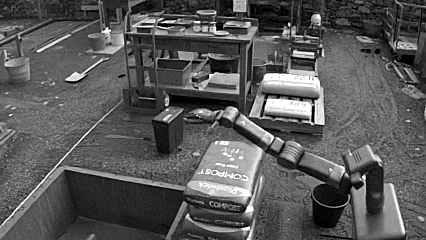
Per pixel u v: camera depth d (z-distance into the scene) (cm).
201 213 227.6
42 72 557.7
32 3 927.9
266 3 708.7
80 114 429.1
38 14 871.3
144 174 325.4
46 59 613.5
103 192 333.0
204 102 454.9
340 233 259.0
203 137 382.3
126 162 342.7
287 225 256.2
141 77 446.5
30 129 397.2
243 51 401.5
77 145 368.4
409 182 308.0
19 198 290.9
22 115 427.6
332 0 757.5
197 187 224.7
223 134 387.4
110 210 341.6
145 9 862.8
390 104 448.2
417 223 261.6
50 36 775.8
